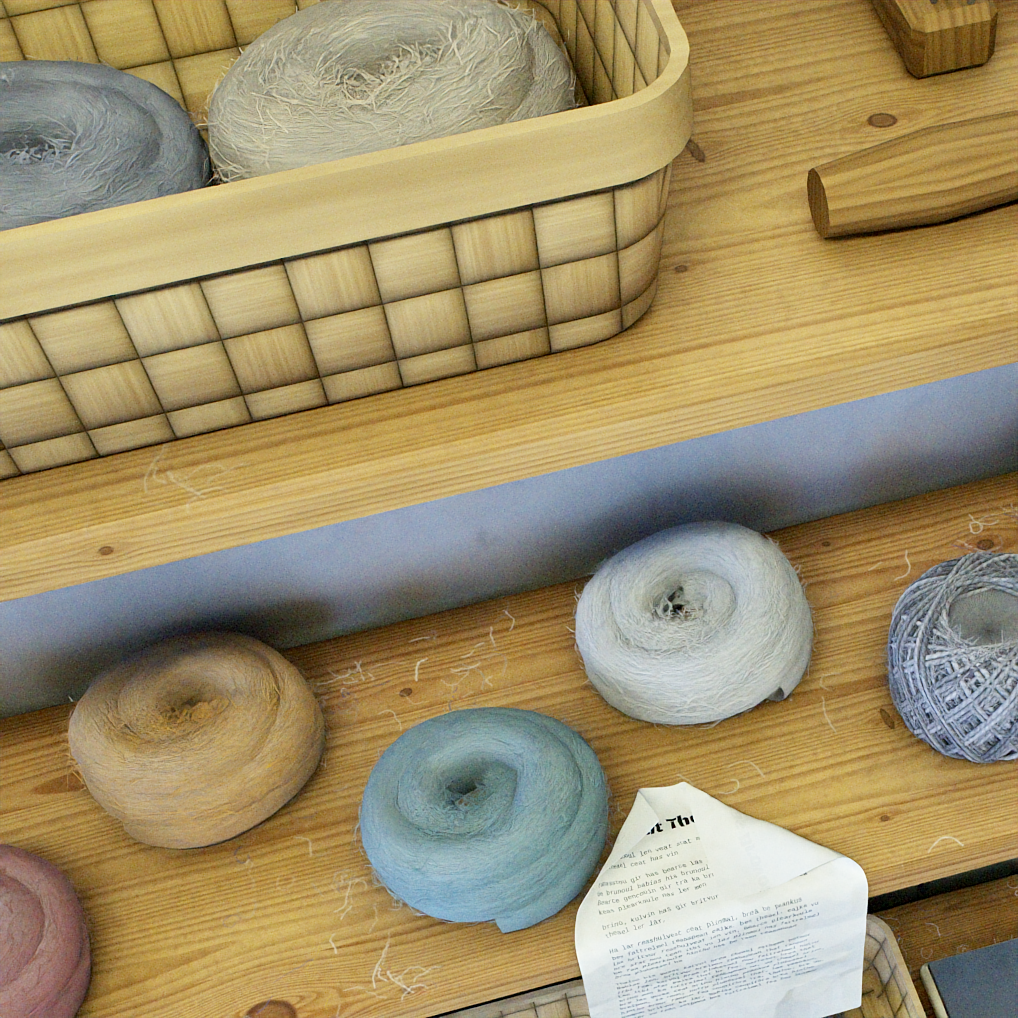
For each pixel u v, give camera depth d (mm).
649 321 555
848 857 838
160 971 820
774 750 872
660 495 906
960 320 550
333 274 489
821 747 872
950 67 608
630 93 533
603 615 865
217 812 825
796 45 625
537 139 465
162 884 844
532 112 534
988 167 553
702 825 846
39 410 504
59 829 863
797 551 938
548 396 539
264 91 541
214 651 849
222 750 812
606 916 824
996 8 598
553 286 518
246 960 821
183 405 518
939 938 1328
